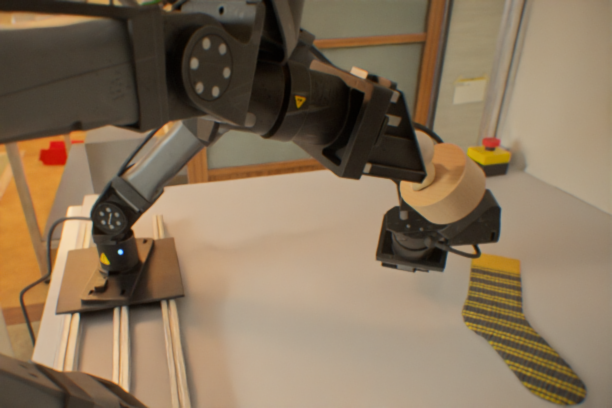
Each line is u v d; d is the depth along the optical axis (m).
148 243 0.856
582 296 0.746
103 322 0.727
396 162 0.429
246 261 0.864
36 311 2.133
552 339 0.664
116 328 0.681
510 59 1.160
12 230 2.822
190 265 0.858
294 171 1.978
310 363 0.639
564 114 1.052
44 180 3.488
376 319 0.713
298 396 0.591
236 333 0.695
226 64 0.298
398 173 0.436
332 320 0.714
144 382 0.618
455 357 0.640
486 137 1.244
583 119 1.008
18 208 3.085
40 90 0.228
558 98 1.062
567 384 0.589
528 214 0.988
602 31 0.942
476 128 2.111
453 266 0.829
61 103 0.238
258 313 0.734
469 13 1.862
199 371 0.632
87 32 0.239
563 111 1.053
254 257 0.875
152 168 0.670
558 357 0.629
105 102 0.254
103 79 0.249
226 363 0.643
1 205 3.133
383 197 1.080
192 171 1.870
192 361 0.649
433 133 0.598
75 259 0.836
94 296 0.722
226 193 1.126
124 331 0.675
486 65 1.980
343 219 0.994
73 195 2.646
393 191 1.107
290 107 0.360
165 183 0.685
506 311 0.714
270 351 0.661
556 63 1.055
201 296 0.776
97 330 0.711
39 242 2.219
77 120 0.250
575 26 0.998
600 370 0.612
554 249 0.867
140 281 0.771
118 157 2.469
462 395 0.584
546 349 0.642
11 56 0.214
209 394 0.598
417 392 0.590
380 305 0.742
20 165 2.040
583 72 0.994
